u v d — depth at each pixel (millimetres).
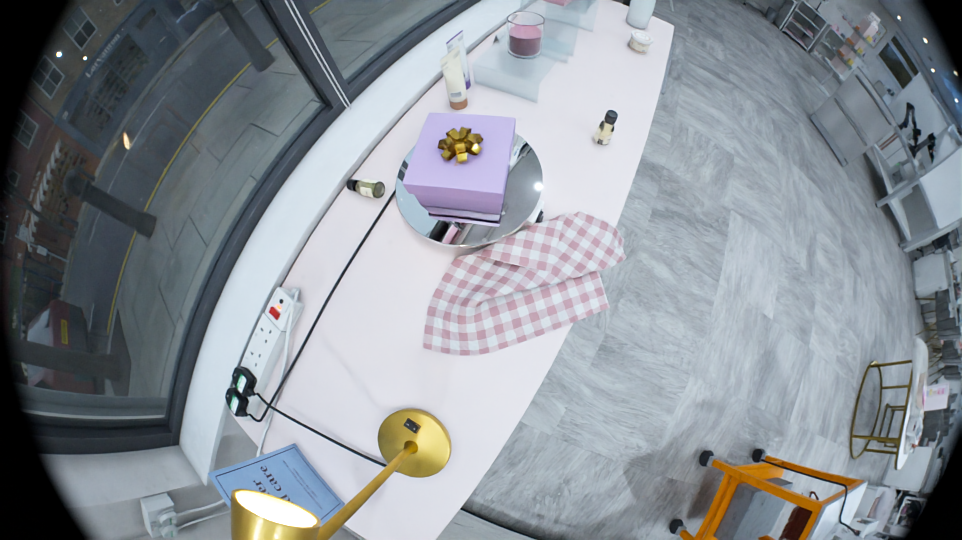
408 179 366
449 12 635
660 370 873
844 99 830
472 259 449
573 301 424
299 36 334
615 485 747
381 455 358
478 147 363
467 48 607
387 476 243
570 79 578
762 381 806
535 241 437
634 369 882
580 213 457
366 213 485
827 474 269
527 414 856
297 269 458
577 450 805
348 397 388
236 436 413
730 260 983
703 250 1002
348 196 499
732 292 940
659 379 863
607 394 862
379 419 377
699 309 931
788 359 816
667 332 914
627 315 943
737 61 1496
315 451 355
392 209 485
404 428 358
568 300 425
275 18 273
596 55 613
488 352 406
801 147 1206
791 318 874
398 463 281
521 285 413
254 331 410
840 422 609
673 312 935
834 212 1037
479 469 351
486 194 361
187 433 316
